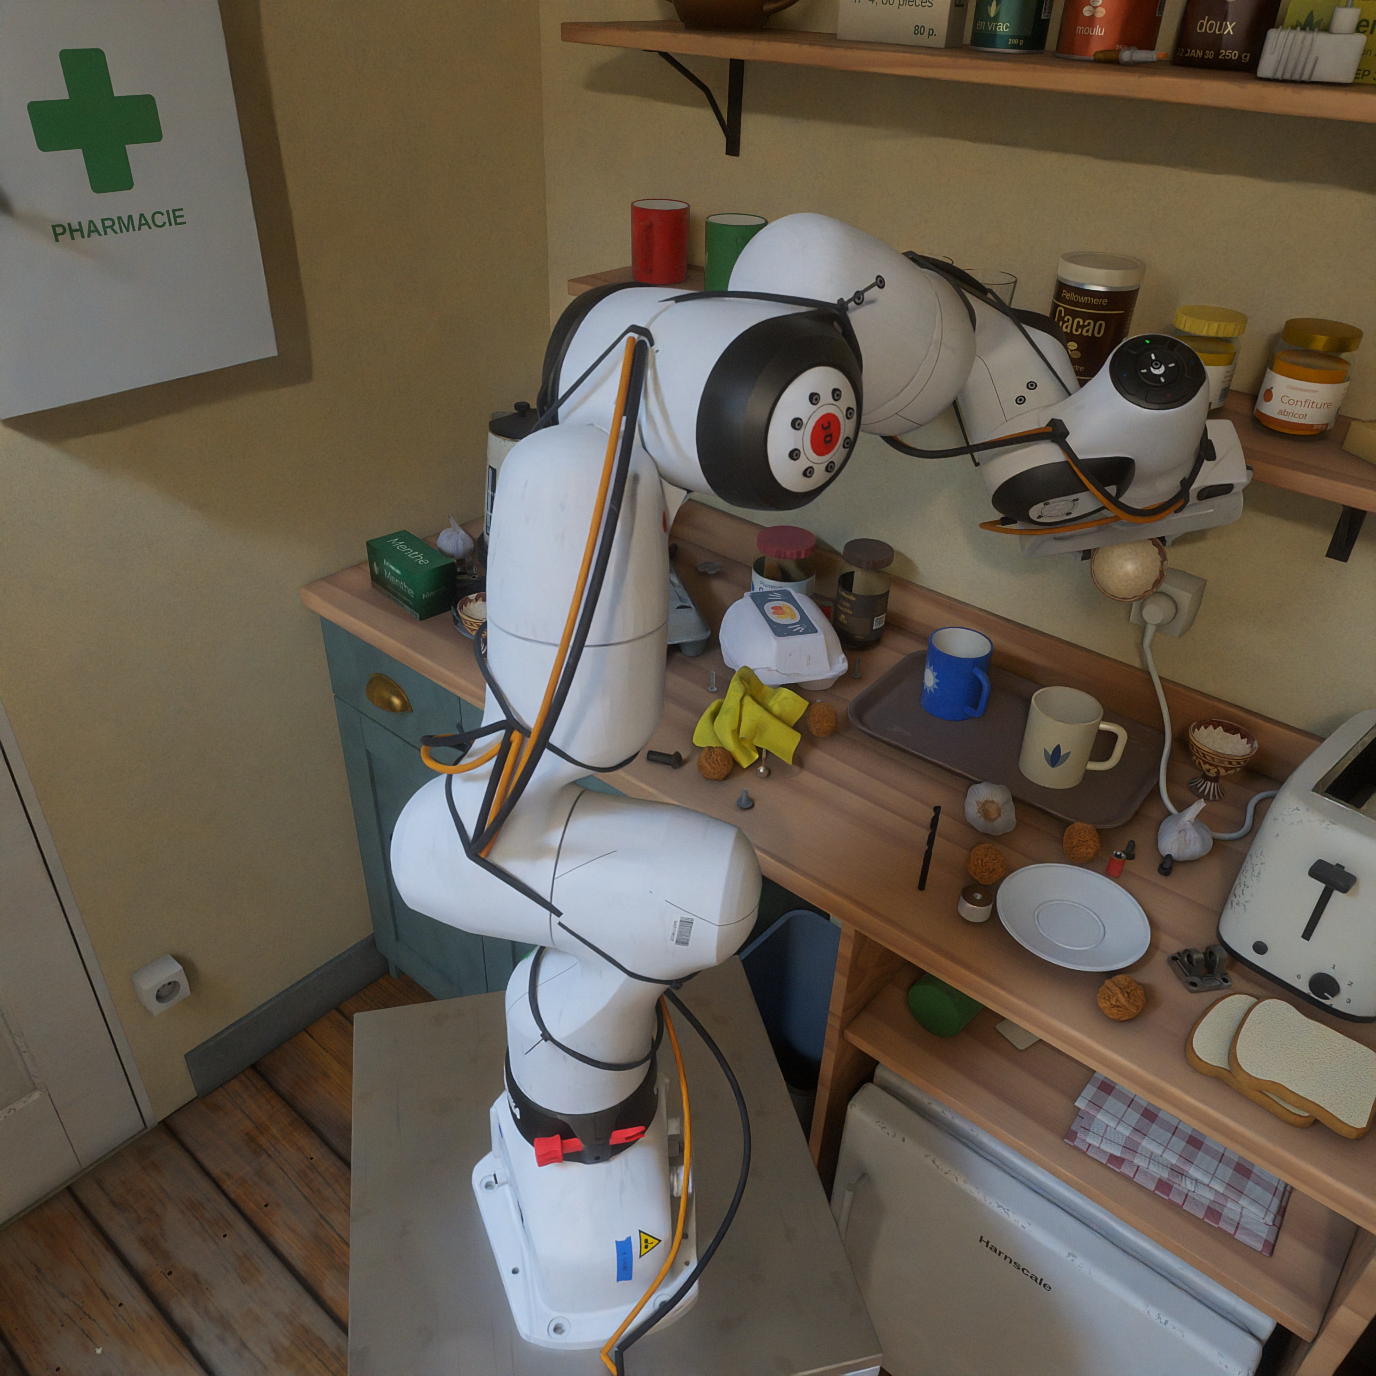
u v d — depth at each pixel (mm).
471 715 1530
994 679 1489
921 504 1532
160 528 1483
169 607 1537
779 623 1439
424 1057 1038
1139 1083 990
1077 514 931
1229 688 1351
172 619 1547
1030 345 917
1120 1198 1146
